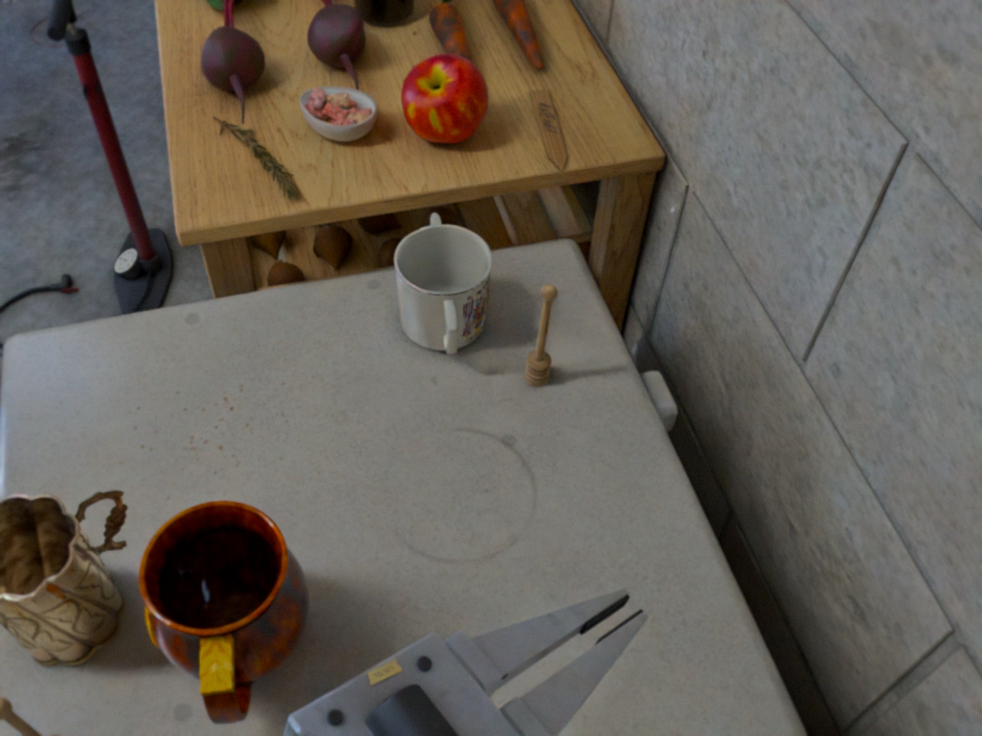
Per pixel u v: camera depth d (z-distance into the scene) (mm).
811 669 814
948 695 620
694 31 795
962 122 511
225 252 846
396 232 1117
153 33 2547
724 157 789
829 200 652
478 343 801
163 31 987
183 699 604
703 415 933
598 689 620
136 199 1827
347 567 667
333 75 947
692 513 706
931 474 598
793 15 649
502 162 872
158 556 555
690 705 615
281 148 873
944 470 584
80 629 589
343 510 696
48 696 600
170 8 1015
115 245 2036
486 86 860
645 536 692
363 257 1090
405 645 633
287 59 962
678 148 872
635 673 627
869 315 632
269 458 721
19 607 547
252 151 869
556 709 396
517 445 738
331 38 914
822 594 765
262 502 697
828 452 716
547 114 917
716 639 644
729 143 775
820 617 775
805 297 707
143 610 640
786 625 843
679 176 881
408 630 640
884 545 665
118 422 736
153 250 1938
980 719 590
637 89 936
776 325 764
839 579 734
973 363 540
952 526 586
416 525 691
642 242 1002
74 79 2405
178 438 729
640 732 603
